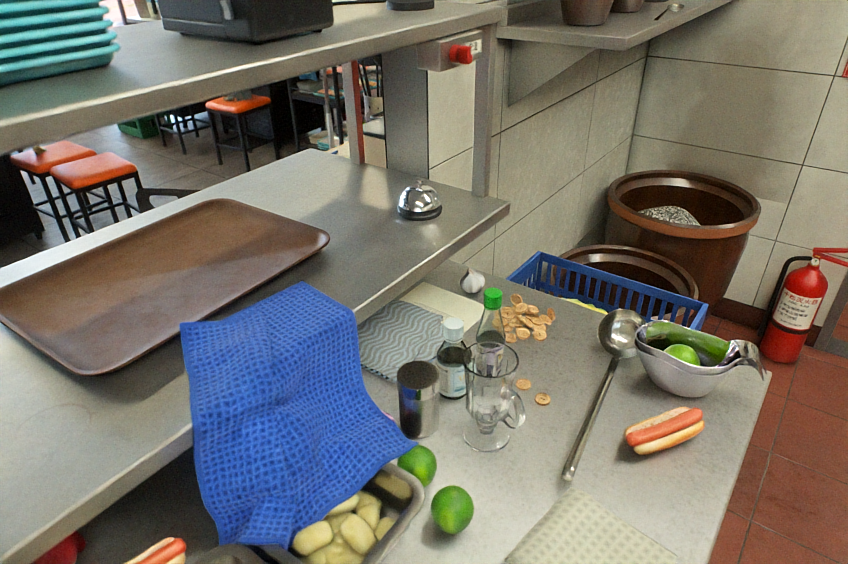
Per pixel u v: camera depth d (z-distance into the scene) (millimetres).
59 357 710
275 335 767
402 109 1184
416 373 821
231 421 665
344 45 699
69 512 549
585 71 1721
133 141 4518
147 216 1092
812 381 2089
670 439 805
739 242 1909
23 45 534
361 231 1024
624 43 1105
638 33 1142
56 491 566
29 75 546
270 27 682
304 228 1002
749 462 1787
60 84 539
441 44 837
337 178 1235
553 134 1675
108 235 1028
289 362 731
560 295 1696
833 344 2264
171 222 1042
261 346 719
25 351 753
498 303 890
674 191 2238
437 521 696
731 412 883
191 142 4473
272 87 4078
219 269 913
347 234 1015
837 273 2081
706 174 2199
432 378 812
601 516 722
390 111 1206
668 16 1311
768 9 1859
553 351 1014
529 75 1332
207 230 1029
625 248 1923
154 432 629
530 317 1095
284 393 721
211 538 718
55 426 639
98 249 948
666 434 816
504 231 1615
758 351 871
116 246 968
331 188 1190
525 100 1468
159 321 797
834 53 1808
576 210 2043
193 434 641
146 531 728
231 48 676
